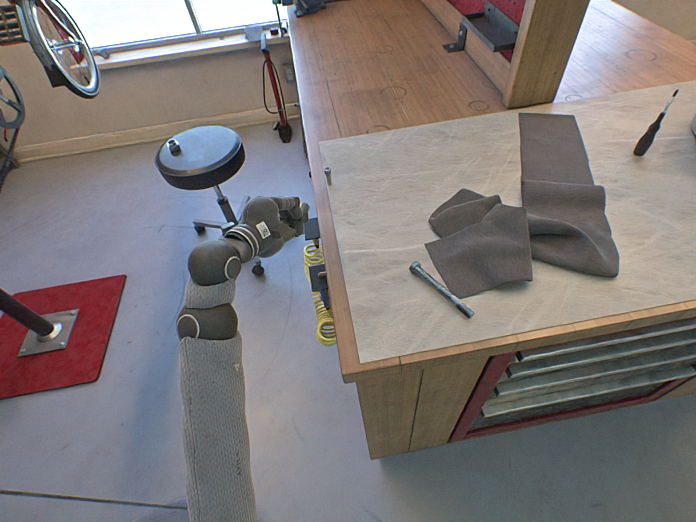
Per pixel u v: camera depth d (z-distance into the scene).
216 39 2.369
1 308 1.501
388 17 1.558
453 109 1.074
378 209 0.835
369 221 0.813
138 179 2.443
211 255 0.534
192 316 0.535
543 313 0.642
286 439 1.366
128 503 0.810
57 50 1.552
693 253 0.695
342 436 1.358
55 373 1.593
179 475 1.318
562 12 0.875
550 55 0.951
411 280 0.706
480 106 1.073
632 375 1.005
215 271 0.536
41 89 2.363
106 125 2.603
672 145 0.895
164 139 2.725
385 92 1.166
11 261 2.056
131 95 2.479
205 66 2.419
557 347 0.713
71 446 1.410
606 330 0.641
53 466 1.370
